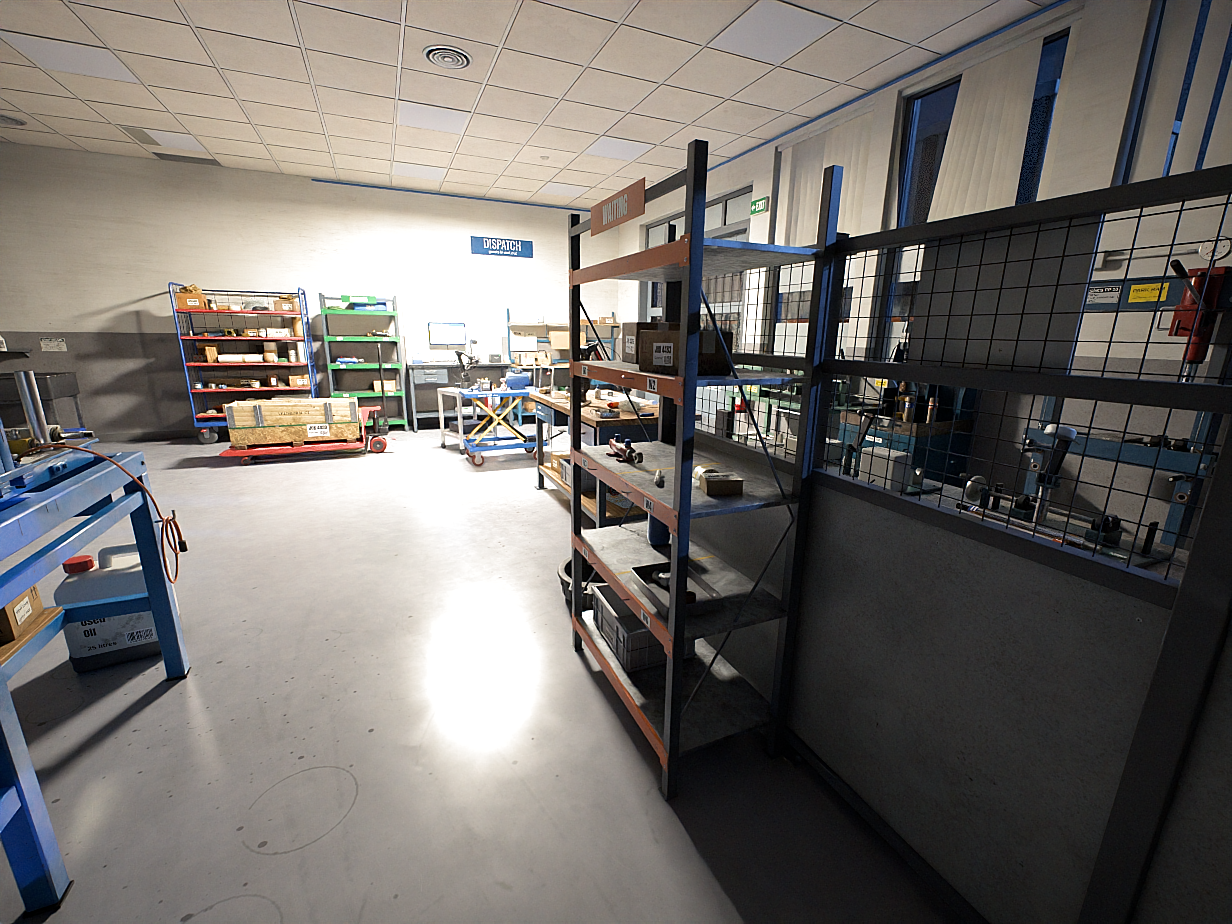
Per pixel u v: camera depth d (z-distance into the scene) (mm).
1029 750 1083
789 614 1640
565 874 1386
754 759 1770
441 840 1473
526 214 7725
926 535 1251
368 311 6794
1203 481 2359
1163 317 2648
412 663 2250
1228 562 783
